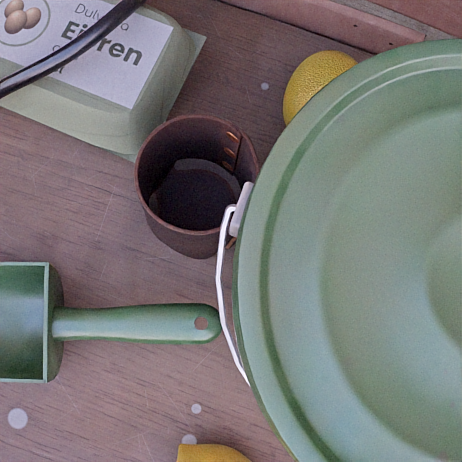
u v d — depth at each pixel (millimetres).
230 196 436
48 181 436
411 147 259
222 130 366
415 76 266
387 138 258
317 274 246
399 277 248
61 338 382
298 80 406
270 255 248
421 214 254
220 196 436
